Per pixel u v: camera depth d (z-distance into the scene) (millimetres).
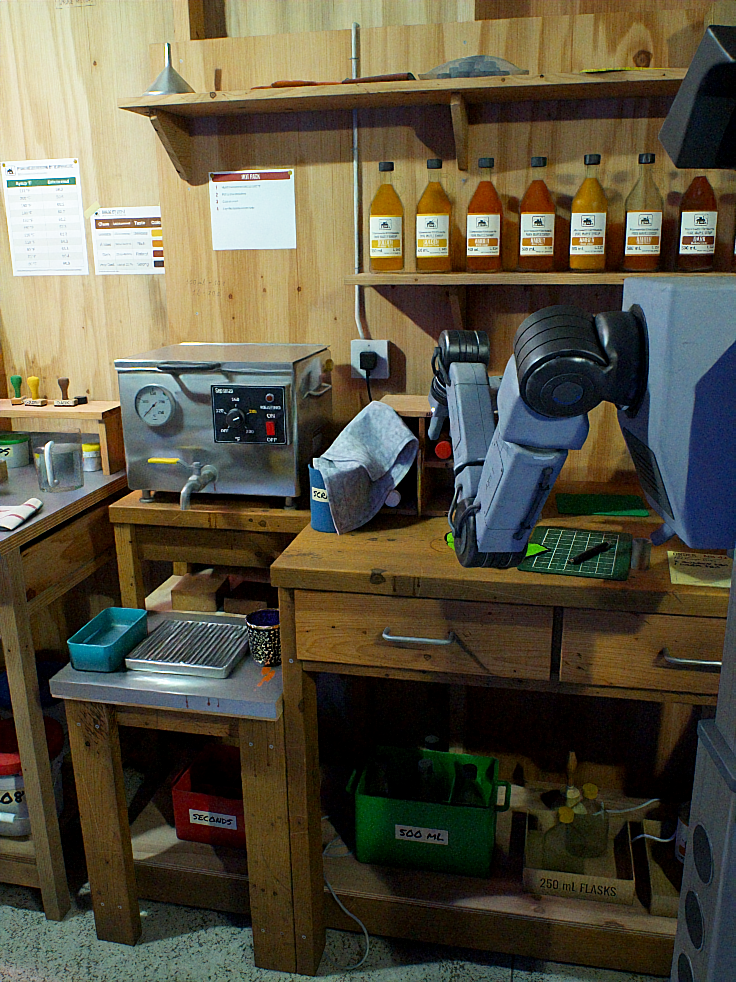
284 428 1662
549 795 2048
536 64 1732
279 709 1549
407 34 1767
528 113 1761
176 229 1983
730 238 1745
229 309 2009
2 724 1998
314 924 1700
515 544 1160
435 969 1738
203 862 1839
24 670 1707
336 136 1853
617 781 2243
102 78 2024
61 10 2000
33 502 1764
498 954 1773
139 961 1766
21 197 2146
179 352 1837
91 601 2434
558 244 1819
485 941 1720
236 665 1666
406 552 1509
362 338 1942
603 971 1724
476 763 1919
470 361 1328
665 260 1783
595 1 1766
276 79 1846
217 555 1815
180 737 2498
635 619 1358
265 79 1851
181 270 2008
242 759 1612
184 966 1753
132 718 1688
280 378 1673
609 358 906
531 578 1383
